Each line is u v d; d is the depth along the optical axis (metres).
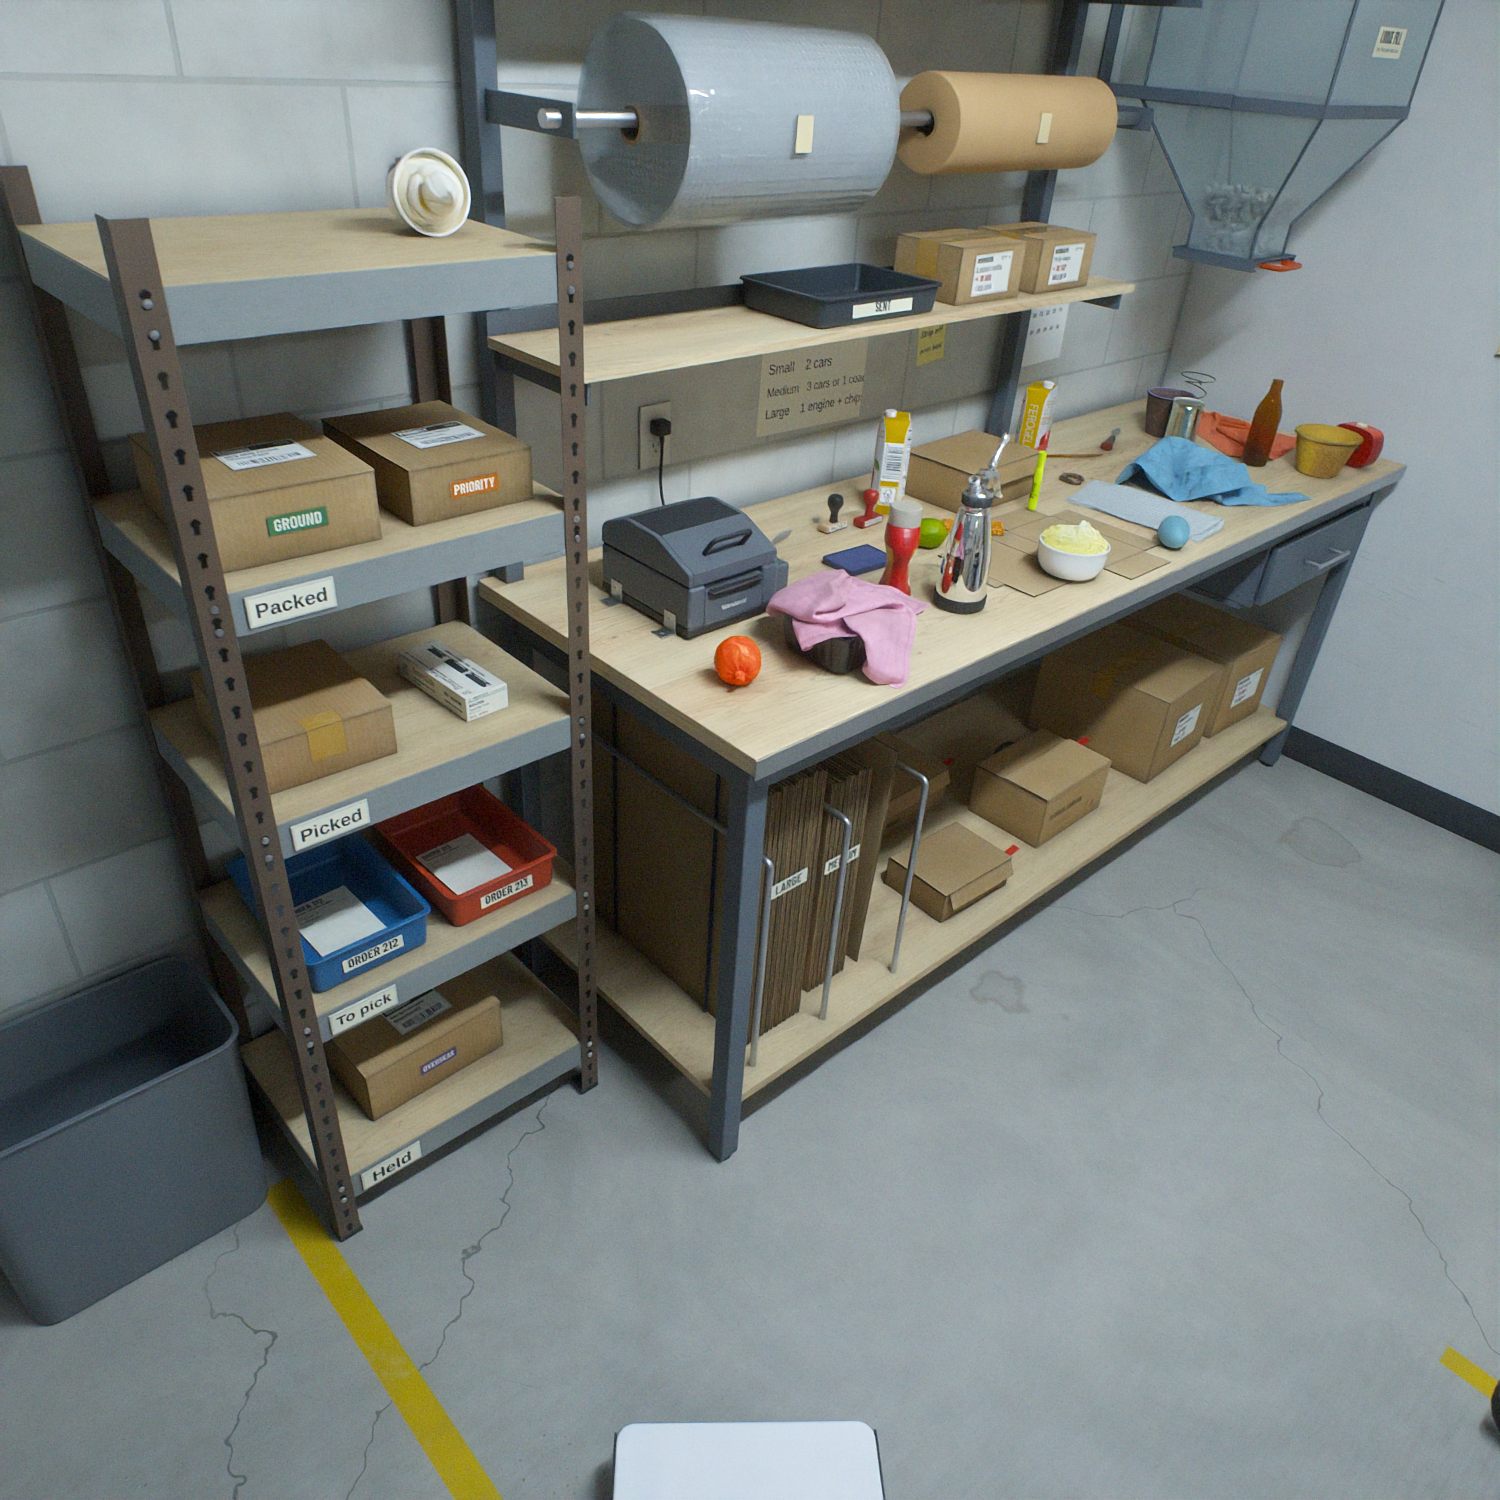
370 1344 1.735
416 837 1.972
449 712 1.683
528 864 1.824
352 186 1.529
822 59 1.578
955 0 2.099
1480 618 2.850
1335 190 2.769
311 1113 1.698
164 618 1.615
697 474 2.187
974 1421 1.694
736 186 1.552
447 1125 1.927
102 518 1.424
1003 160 1.959
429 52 1.520
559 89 1.664
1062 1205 2.017
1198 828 3.016
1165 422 2.844
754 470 2.288
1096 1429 1.695
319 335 1.587
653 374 2.010
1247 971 2.559
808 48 1.571
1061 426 2.905
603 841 2.215
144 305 1.073
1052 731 3.028
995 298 2.152
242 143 1.419
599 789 2.158
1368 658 3.086
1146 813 2.777
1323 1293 1.904
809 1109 2.160
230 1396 1.659
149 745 1.684
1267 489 2.586
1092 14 2.367
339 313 1.204
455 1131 1.949
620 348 1.681
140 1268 1.788
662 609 1.811
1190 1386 1.758
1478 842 3.030
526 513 1.506
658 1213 1.954
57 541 1.477
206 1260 1.832
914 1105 2.183
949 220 2.350
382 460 1.446
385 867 1.798
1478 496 2.763
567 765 2.299
